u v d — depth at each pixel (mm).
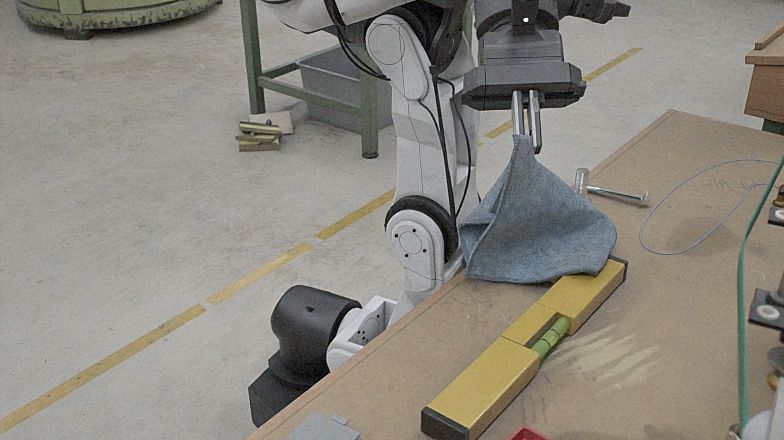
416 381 682
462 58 1342
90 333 2155
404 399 663
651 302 781
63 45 4495
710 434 624
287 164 3085
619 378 683
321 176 2990
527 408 652
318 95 3189
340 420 603
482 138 3290
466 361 705
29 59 4277
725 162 1059
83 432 1828
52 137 3338
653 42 4454
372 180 2957
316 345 1647
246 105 3641
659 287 804
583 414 645
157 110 3597
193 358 2060
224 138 3311
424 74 1221
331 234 2612
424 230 1343
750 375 684
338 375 690
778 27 1257
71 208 2784
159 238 2598
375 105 3034
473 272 803
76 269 2437
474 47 4387
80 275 2408
